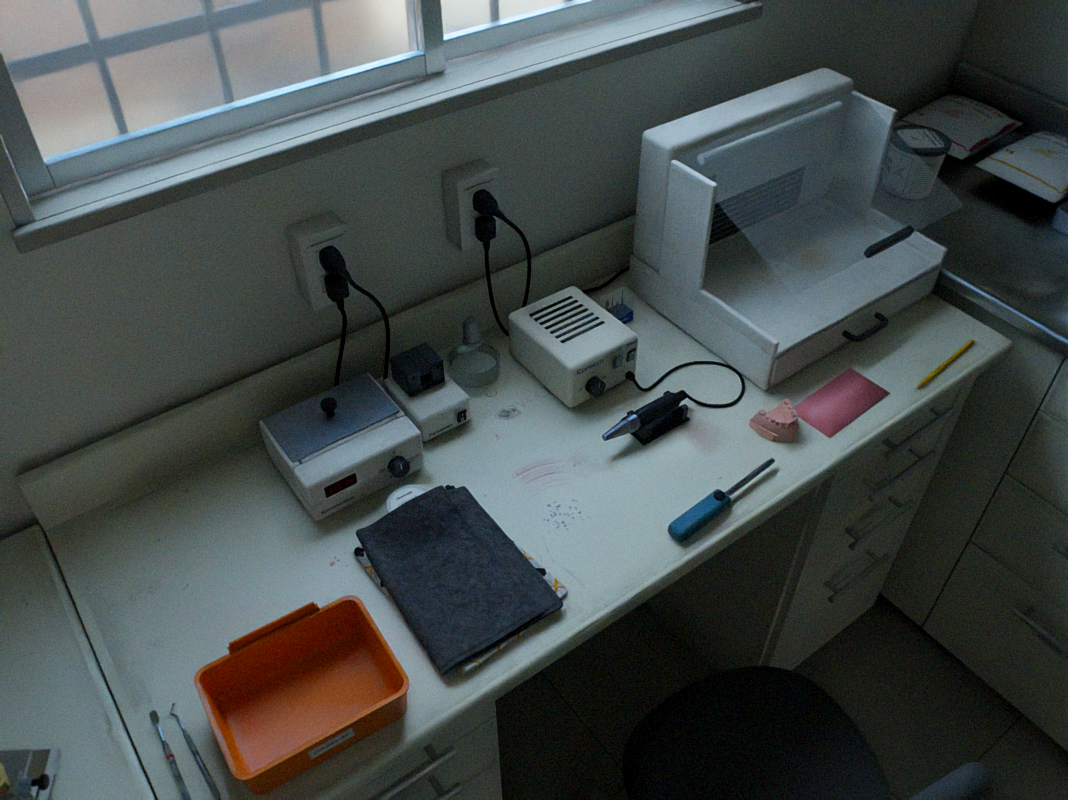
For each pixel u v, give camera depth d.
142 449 1.185
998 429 1.590
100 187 1.018
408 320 1.347
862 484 1.484
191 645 1.041
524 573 1.102
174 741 0.954
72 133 0.996
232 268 1.154
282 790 0.917
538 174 1.386
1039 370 1.472
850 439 1.287
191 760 0.939
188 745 0.951
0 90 0.919
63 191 1.012
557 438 1.287
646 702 1.902
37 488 1.118
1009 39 1.842
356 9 1.118
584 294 1.391
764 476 1.235
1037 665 1.736
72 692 0.994
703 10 1.417
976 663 1.875
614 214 1.547
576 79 1.323
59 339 1.063
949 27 1.850
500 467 1.247
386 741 0.958
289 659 1.016
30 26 0.909
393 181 1.230
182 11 0.993
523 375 1.385
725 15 1.406
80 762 0.935
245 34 1.052
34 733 0.958
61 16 0.921
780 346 1.320
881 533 1.722
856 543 1.538
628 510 1.191
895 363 1.408
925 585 1.908
